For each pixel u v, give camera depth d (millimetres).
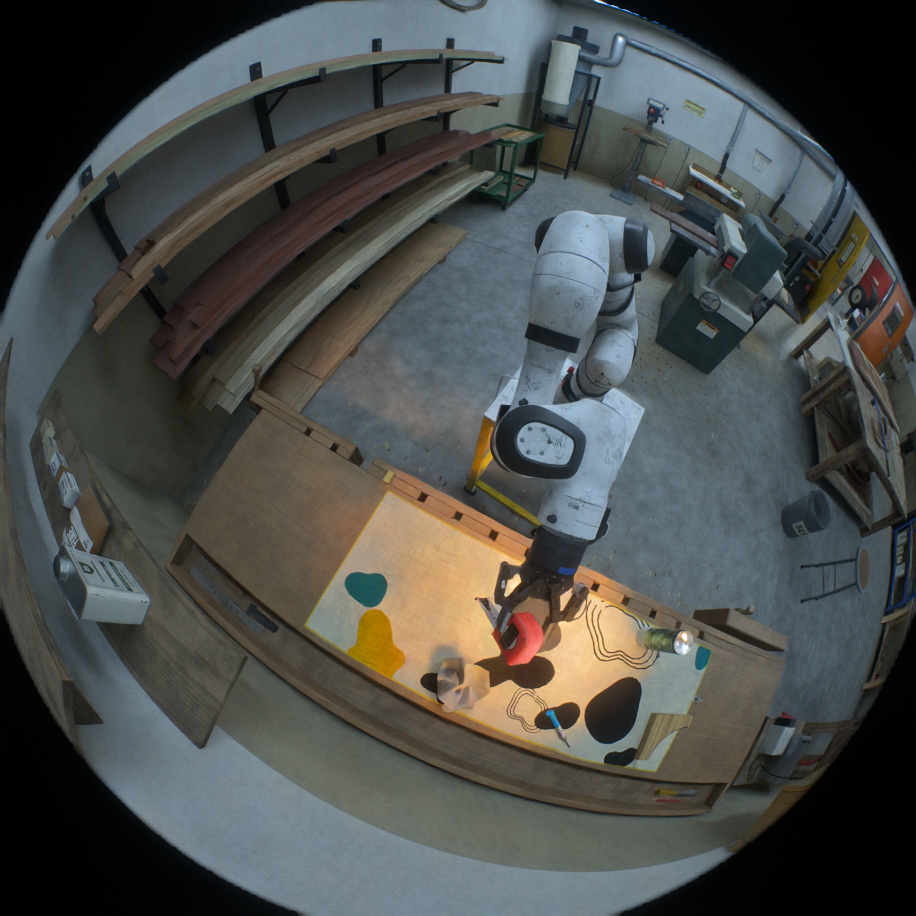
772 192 2194
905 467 1843
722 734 646
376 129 1113
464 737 728
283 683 722
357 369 2093
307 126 1101
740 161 2168
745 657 750
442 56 920
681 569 1713
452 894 198
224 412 1820
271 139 974
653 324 2446
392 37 865
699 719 680
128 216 639
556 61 1778
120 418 1097
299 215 1353
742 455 2035
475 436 1958
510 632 462
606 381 732
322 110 1082
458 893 203
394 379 2075
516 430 412
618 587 845
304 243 1274
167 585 390
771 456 2057
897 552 1574
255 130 881
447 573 843
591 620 809
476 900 187
